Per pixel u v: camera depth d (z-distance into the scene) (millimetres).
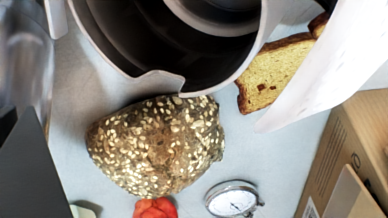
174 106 342
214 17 261
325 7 232
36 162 75
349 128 366
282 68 343
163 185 366
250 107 369
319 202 447
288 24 326
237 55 223
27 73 230
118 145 346
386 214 321
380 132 355
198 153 368
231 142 412
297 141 425
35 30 256
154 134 342
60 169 404
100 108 357
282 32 330
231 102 375
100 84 340
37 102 227
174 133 346
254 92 357
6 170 72
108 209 460
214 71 219
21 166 73
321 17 320
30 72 232
